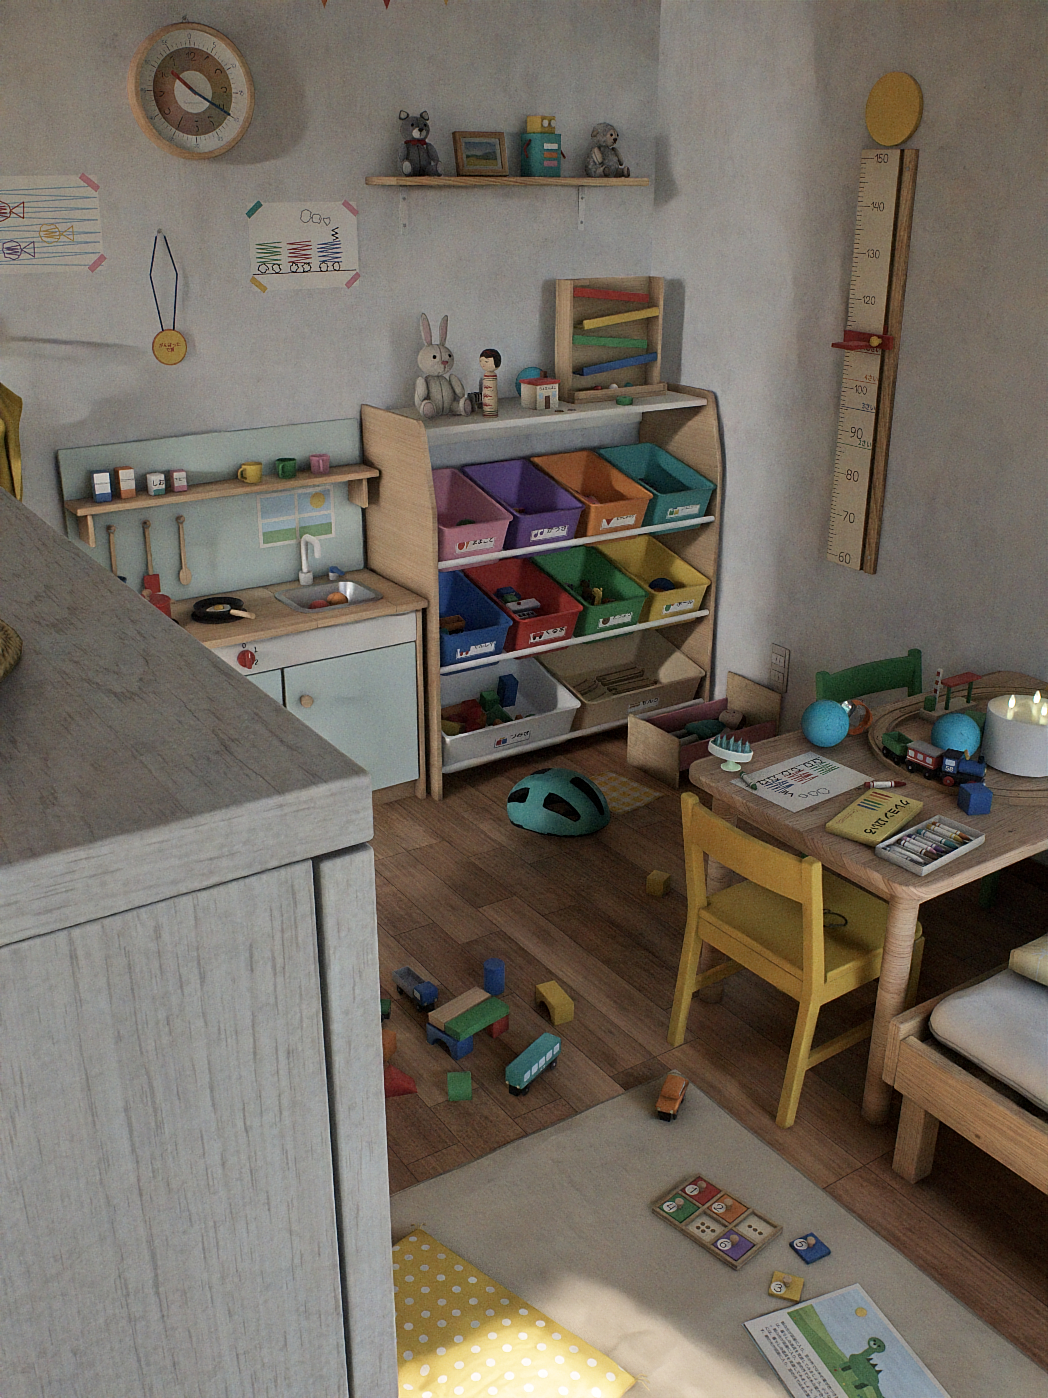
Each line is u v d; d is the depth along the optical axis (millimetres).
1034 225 2664
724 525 3651
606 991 2608
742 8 3197
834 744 2475
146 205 2871
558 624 3432
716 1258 1954
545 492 3470
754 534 3557
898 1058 2037
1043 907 2914
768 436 3435
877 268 2999
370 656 3175
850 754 2469
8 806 362
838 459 3222
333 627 3092
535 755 3658
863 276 3038
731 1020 2521
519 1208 2048
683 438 3664
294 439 3211
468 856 3118
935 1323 1838
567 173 3437
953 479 2969
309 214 3083
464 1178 2109
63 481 2930
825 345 3206
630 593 3618
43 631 499
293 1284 432
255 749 399
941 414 2960
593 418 3700
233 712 426
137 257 2897
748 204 3321
